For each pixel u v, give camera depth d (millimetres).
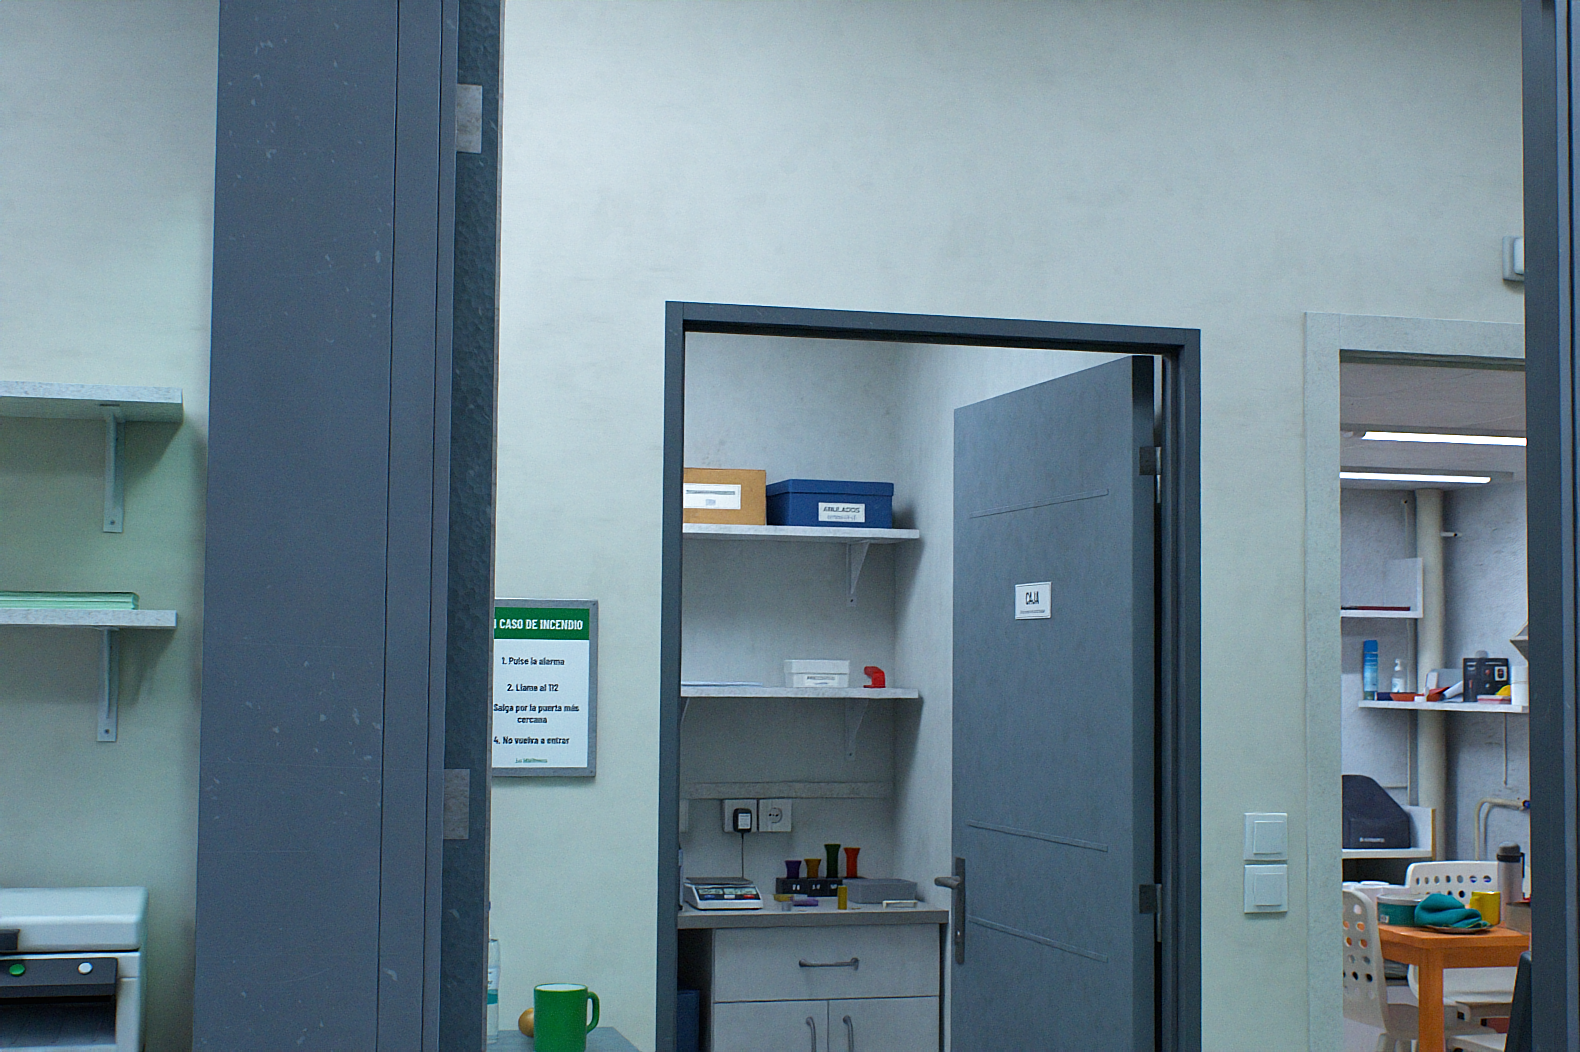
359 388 1515
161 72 3460
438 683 1521
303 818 1489
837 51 3751
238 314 1497
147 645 3406
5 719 3347
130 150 3441
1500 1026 8213
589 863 3563
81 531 3390
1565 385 1764
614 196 3636
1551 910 1776
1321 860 3886
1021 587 4431
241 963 1474
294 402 1503
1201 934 3832
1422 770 8985
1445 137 4045
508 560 3557
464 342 1615
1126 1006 3926
